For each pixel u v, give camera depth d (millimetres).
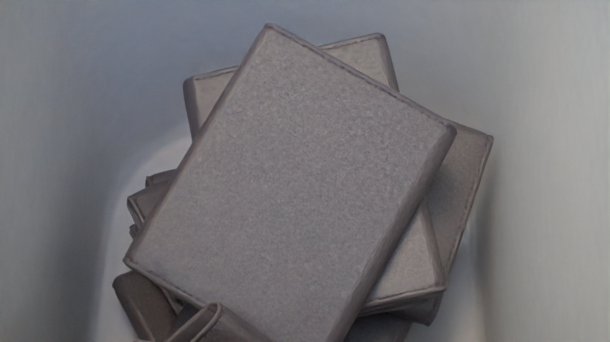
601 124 302
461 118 514
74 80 469
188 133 559
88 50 476
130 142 537
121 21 484
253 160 408
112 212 534
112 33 485
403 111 413
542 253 372
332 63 416
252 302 398
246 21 501
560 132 350
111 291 511
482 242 500
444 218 443
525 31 411
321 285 400
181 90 535
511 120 435
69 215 461
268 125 410
